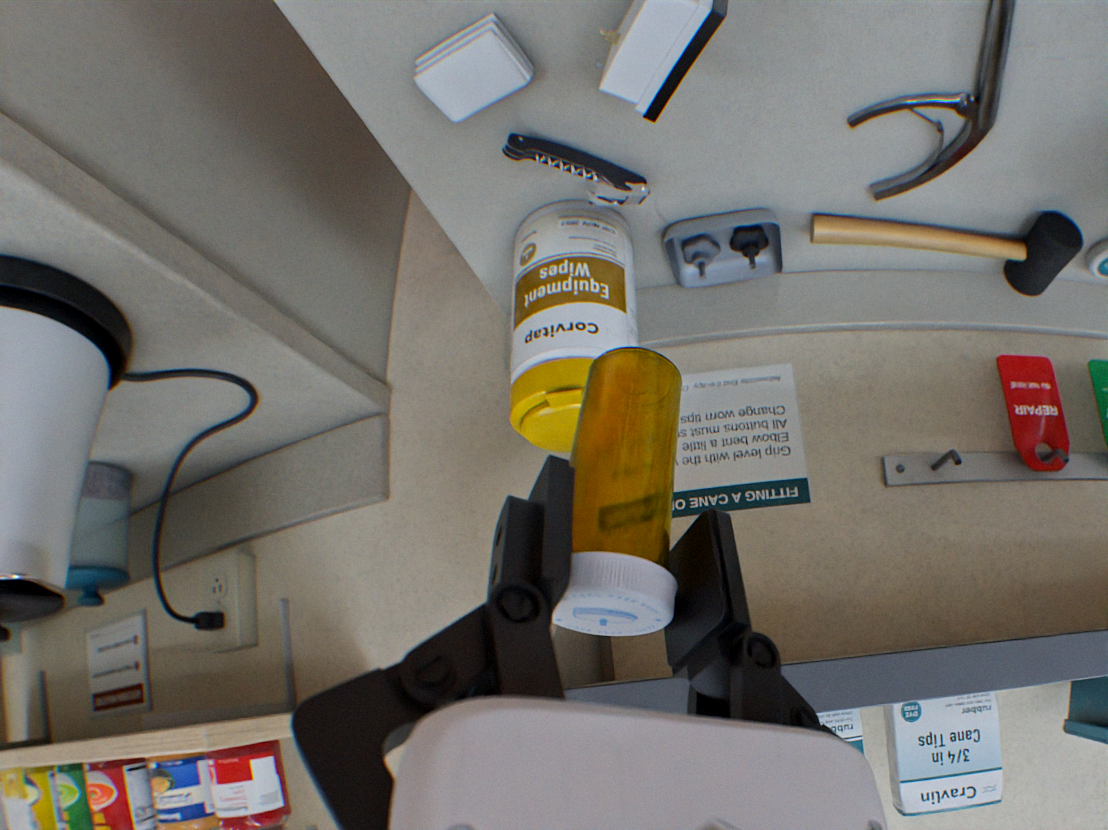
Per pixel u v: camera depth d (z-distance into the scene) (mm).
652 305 485
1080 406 506
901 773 411
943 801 410
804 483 506
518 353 358
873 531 509
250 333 295
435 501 506
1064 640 320
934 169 331
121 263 169
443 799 67
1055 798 518
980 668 320
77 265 148
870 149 322
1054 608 512
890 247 449
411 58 181
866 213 400
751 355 503
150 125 144
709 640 143
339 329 409
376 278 456
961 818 518
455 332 500
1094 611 513
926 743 409
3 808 402
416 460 504
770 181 356
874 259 468
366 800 77
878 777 516
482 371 502
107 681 503
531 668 99
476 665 97
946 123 290
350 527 506
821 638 512
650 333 486
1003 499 509
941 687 321
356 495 487
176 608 506
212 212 224
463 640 98
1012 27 197
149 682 506
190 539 486
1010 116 276
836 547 510
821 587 511
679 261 443
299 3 116
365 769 78
